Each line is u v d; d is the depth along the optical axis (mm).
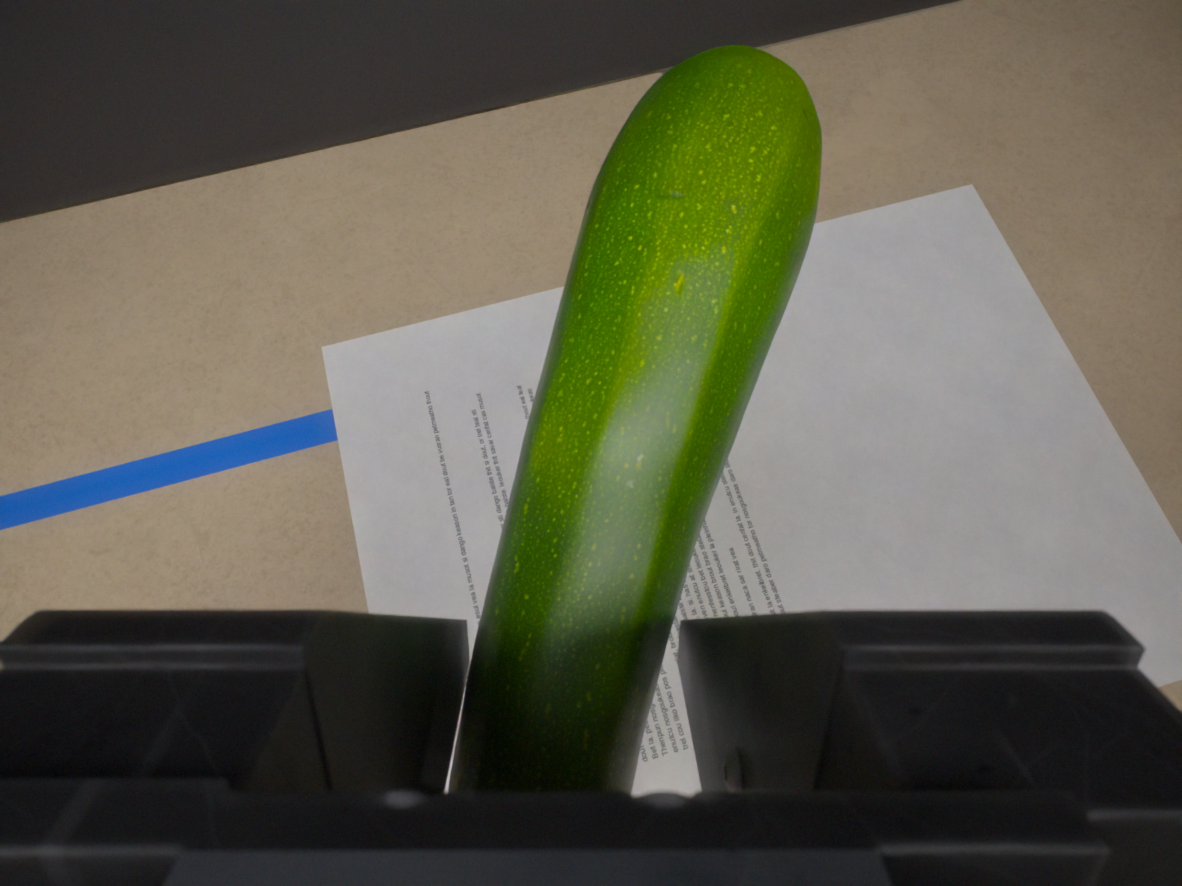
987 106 480
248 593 378
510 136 479
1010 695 58
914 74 491
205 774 51
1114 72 489
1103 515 383
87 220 461
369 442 405
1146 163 462
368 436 406
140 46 387
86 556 386
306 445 405
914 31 504
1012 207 452
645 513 137
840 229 448
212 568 383
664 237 142
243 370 423
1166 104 478
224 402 416
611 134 478
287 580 380
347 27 408
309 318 434
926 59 495
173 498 396
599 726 130
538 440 144
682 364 139
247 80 421
